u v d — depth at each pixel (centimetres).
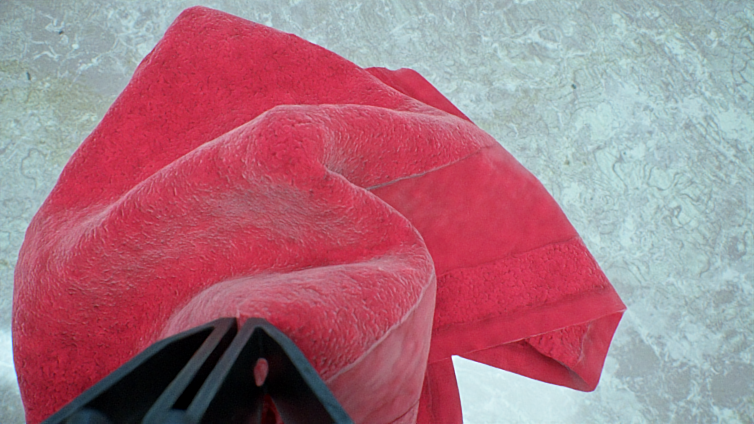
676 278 21.9
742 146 23.3
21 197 21.9
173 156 21.1
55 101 22.8
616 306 20.2
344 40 23.8
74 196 20.4
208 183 16.5
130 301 19.5
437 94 23.1
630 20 24.4
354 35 23.9
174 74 20.8
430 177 18.8
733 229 22.5
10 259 21.3
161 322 19.5
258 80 21.6
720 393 21.0
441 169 18.8
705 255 22.2
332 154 16.2
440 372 19.9
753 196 22.8
